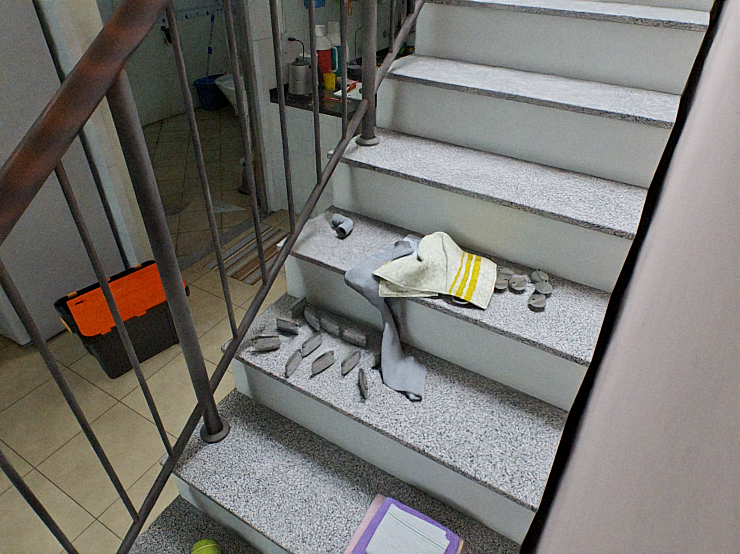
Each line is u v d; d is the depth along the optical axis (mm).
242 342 1284
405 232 1406
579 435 1108
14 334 2347
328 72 3413
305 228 1412
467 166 1351
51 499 1846
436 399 1145
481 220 1278
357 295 1296
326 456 1219
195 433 1264
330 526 1079
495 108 1363
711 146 708
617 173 1286
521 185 1261
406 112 1511
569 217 1136
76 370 2371
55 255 2379
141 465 1971
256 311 1241
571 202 1191
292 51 3213
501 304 1151
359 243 1353
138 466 1967
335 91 3362
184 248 3255
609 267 1163
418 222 1387
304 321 1356
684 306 491
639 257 1270
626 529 395
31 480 1906
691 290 486
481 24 1507
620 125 1224
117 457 1997
